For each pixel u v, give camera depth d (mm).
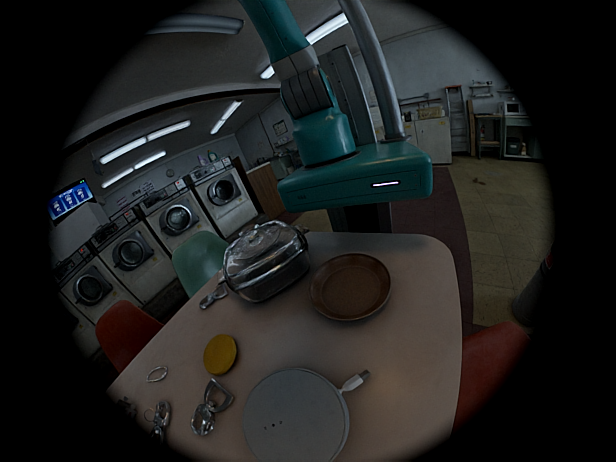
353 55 2504
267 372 189
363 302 240
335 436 86
